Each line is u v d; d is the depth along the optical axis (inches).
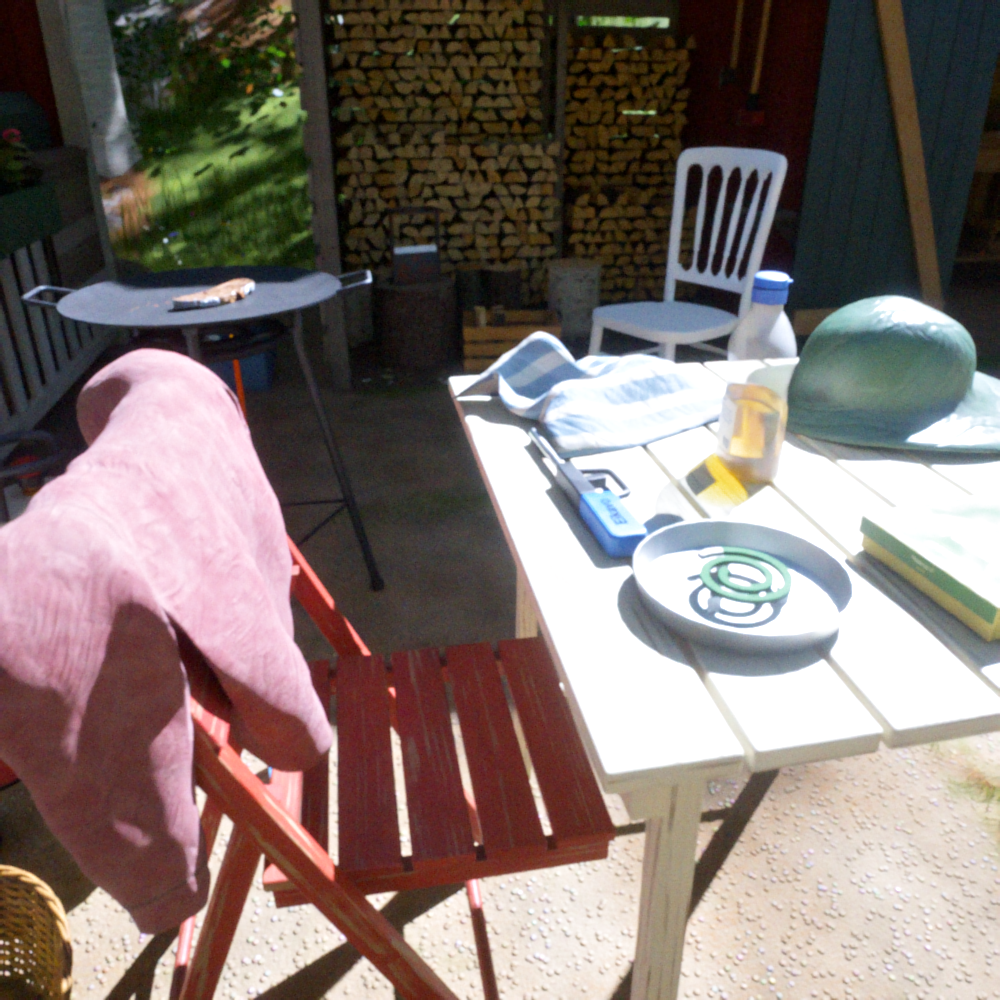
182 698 20.78
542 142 159.84
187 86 262.66
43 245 116.29
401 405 120.52
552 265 150.75
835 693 19.34
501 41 164.61
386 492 94.10
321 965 42.48
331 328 122.54
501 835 29.16
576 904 45.82
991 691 19.72
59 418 116.64
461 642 68.24
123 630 19.20
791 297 125.93
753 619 22.00
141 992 40.96
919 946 43.06
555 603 22.89
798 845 49.32
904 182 122.75
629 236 165.01
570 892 46.54
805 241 122.38
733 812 51.74
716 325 93.51
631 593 23.33
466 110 161.73
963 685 19.54
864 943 43.32
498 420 35.78
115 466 23.25
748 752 18.04
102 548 19.16
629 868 47.99
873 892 46.20
